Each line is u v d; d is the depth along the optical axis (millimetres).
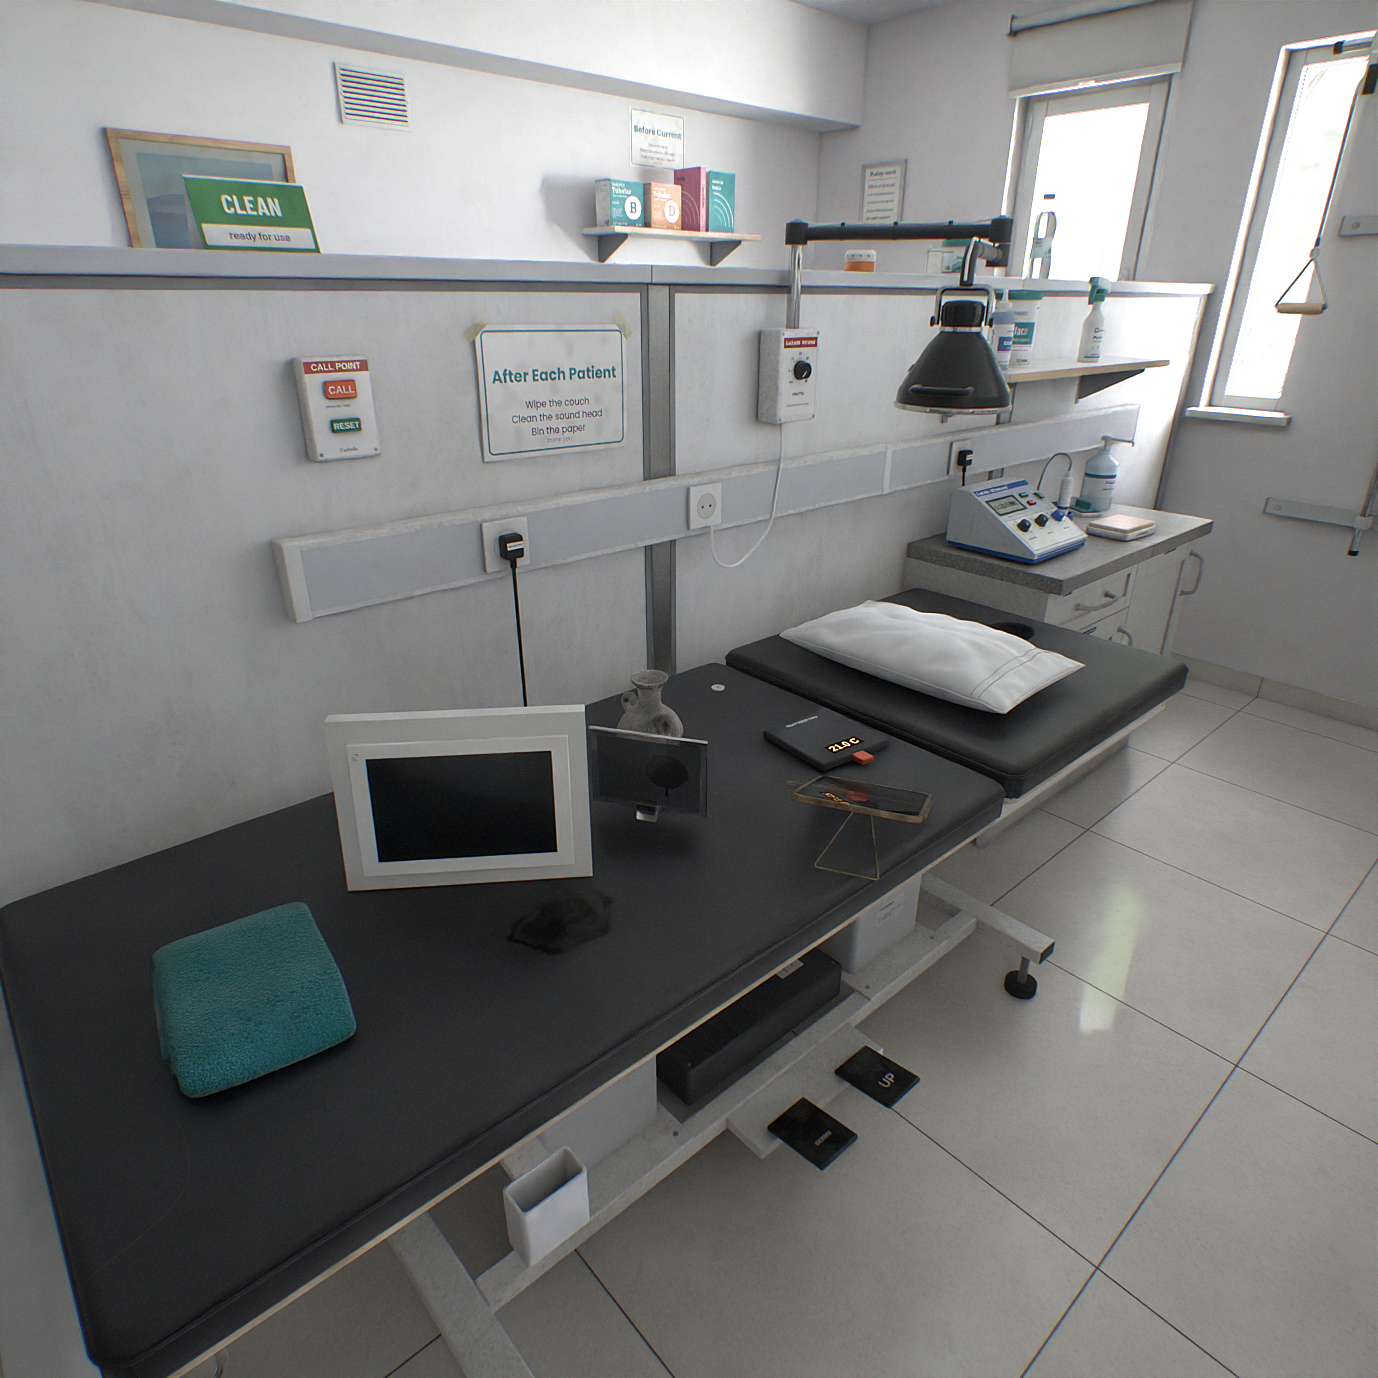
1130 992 1930
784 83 3618
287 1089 827
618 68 3118
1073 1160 1552
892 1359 1259
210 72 2547
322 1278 735
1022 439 2485
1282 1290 1349
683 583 1840
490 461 1457
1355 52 2740
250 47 2592
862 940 1741
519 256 3345
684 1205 1471
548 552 1530
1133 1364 1254
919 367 1401
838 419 2008
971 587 2227
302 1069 848
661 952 1004
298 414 1236
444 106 3001
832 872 1146
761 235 4099
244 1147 770
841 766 1403
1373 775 2817
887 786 1332
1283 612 3234
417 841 1088
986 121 3557
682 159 3687
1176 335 3064
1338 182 2855
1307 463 3055
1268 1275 1370
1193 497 3358
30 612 1098
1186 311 3059
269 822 1244
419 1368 1244
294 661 1341
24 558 1077
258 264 1133
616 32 3072
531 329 1427
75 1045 874
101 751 1201
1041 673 1583
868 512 2192
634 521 1637
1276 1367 1251
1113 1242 1417
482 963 985
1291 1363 1256
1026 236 3623
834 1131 1412
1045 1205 1475
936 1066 1741
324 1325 1295
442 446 1393
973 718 1536
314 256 1174
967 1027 1835
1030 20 3282
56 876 1211
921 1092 1684
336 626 1368
